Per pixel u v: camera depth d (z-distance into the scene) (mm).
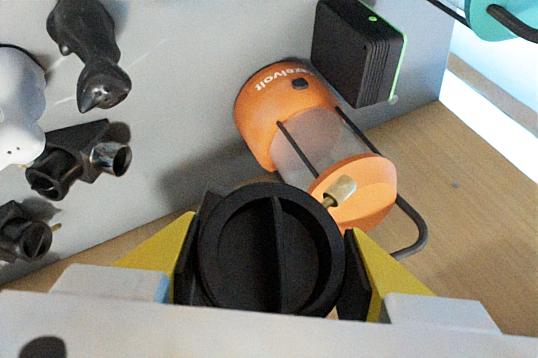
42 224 444
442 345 73
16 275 525
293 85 435
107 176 482
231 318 74
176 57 422
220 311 75
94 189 487
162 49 411
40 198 466
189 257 115
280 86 444
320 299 113
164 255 107
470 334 76
